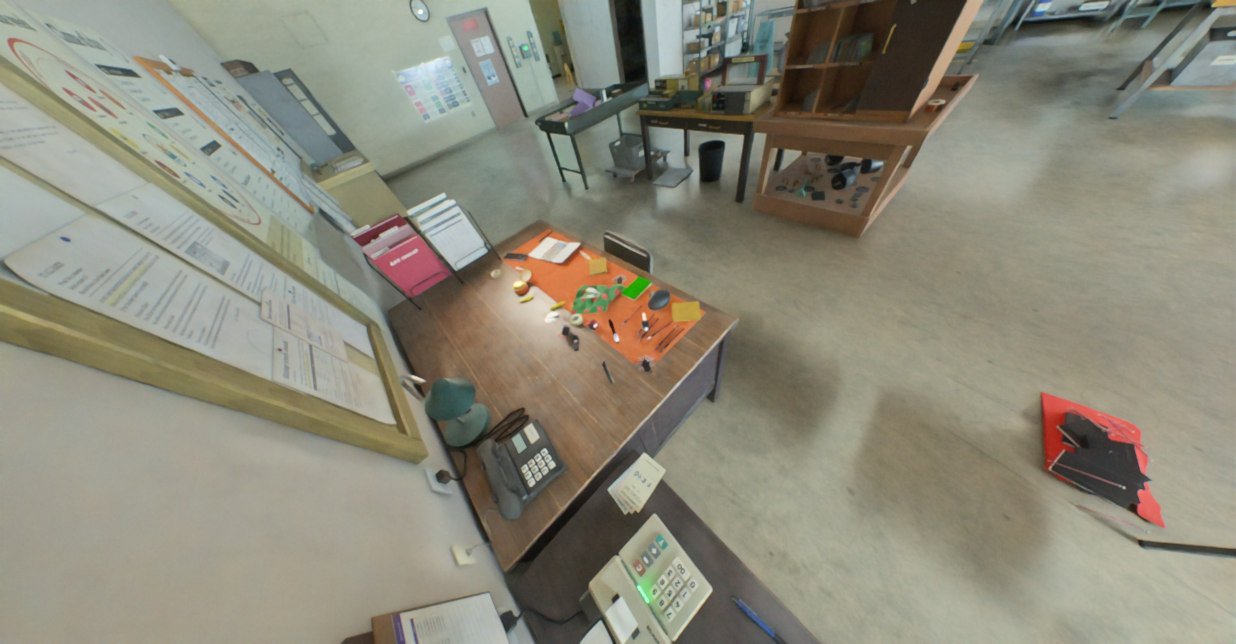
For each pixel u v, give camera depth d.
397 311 1.596
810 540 1.222
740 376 1.762
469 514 0.865
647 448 1.186
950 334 1.679
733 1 6.466
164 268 0.568
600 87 7.858
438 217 1.507
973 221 2.216
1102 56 3.578
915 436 1.389
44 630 0.232
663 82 2.948
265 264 0.903
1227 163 2.104
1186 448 1.182
